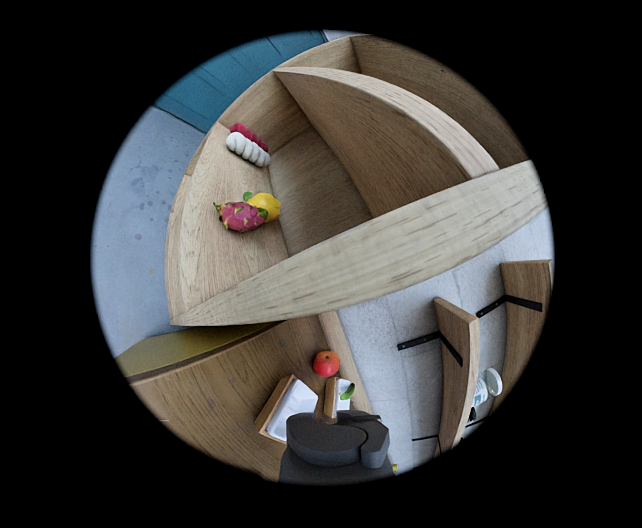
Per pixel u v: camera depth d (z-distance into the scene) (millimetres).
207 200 230
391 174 90
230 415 80
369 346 352
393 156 68
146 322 297
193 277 167
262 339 209
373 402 313
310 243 443
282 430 99
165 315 425
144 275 366
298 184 481
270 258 381
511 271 141
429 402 222
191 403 54
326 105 108
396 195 105
